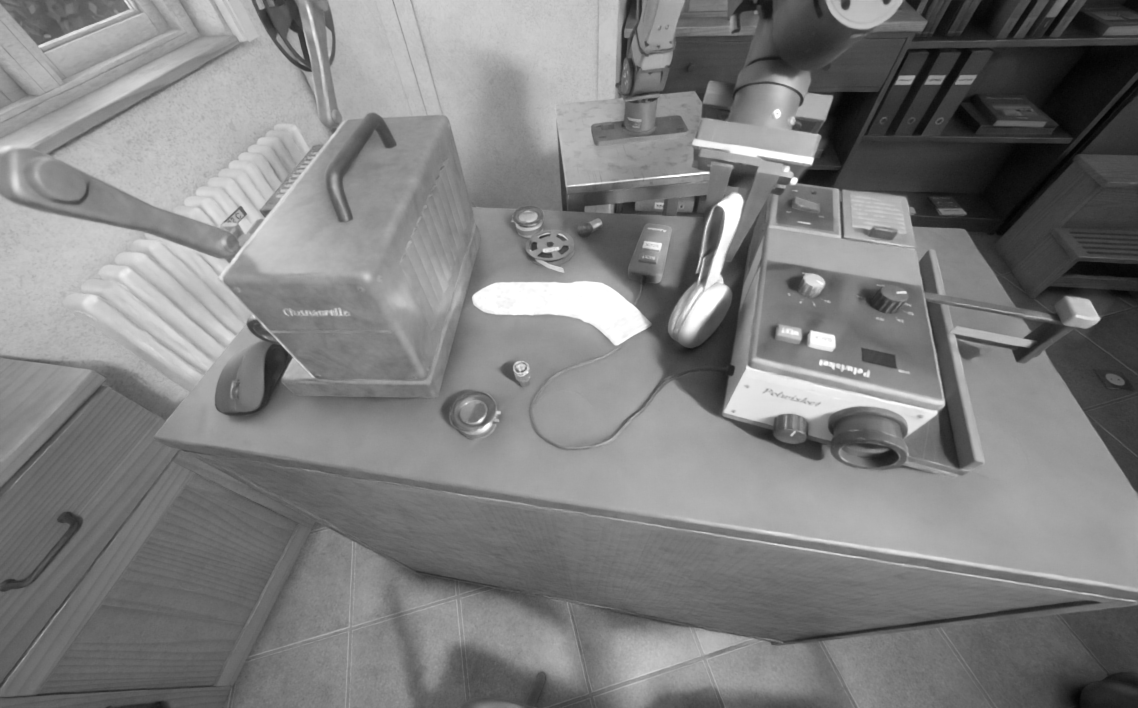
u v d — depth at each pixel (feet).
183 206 3.786
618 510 1.335
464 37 4.605
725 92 1.451
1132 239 5.091
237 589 3.352
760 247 1.577
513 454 1.471
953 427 1.302
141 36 3.935
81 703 2.376
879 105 5.382
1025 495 1.277
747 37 4.618
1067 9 4.409
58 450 2.167
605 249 2.110
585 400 1.584
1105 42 4.505
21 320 3.021
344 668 3.621
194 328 3.838
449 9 4.423
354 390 1.572
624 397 1.581
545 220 2.292
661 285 1.928
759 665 3.445
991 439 1.389
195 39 4.243
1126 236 5.136
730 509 1.310
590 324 1.813
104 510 2.392
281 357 1.755
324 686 3.555
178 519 2.835
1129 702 2.812
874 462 1.207
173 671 2.906
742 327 1.504
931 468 1.278
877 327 1.225
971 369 1.554
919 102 5.227
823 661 3.433
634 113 2.592
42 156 0.765
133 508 2.537
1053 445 1.363
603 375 1.648
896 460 1.148
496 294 1.933
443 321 1.635
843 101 5.697
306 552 4.228
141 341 3.431
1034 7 4.422
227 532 3.212
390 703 3.456
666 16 2.029
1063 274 5.317
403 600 3.908
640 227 2.199
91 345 3.432
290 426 1.602
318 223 1.258
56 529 2.191
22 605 2.091
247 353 1.669
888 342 1.191
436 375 1.568
